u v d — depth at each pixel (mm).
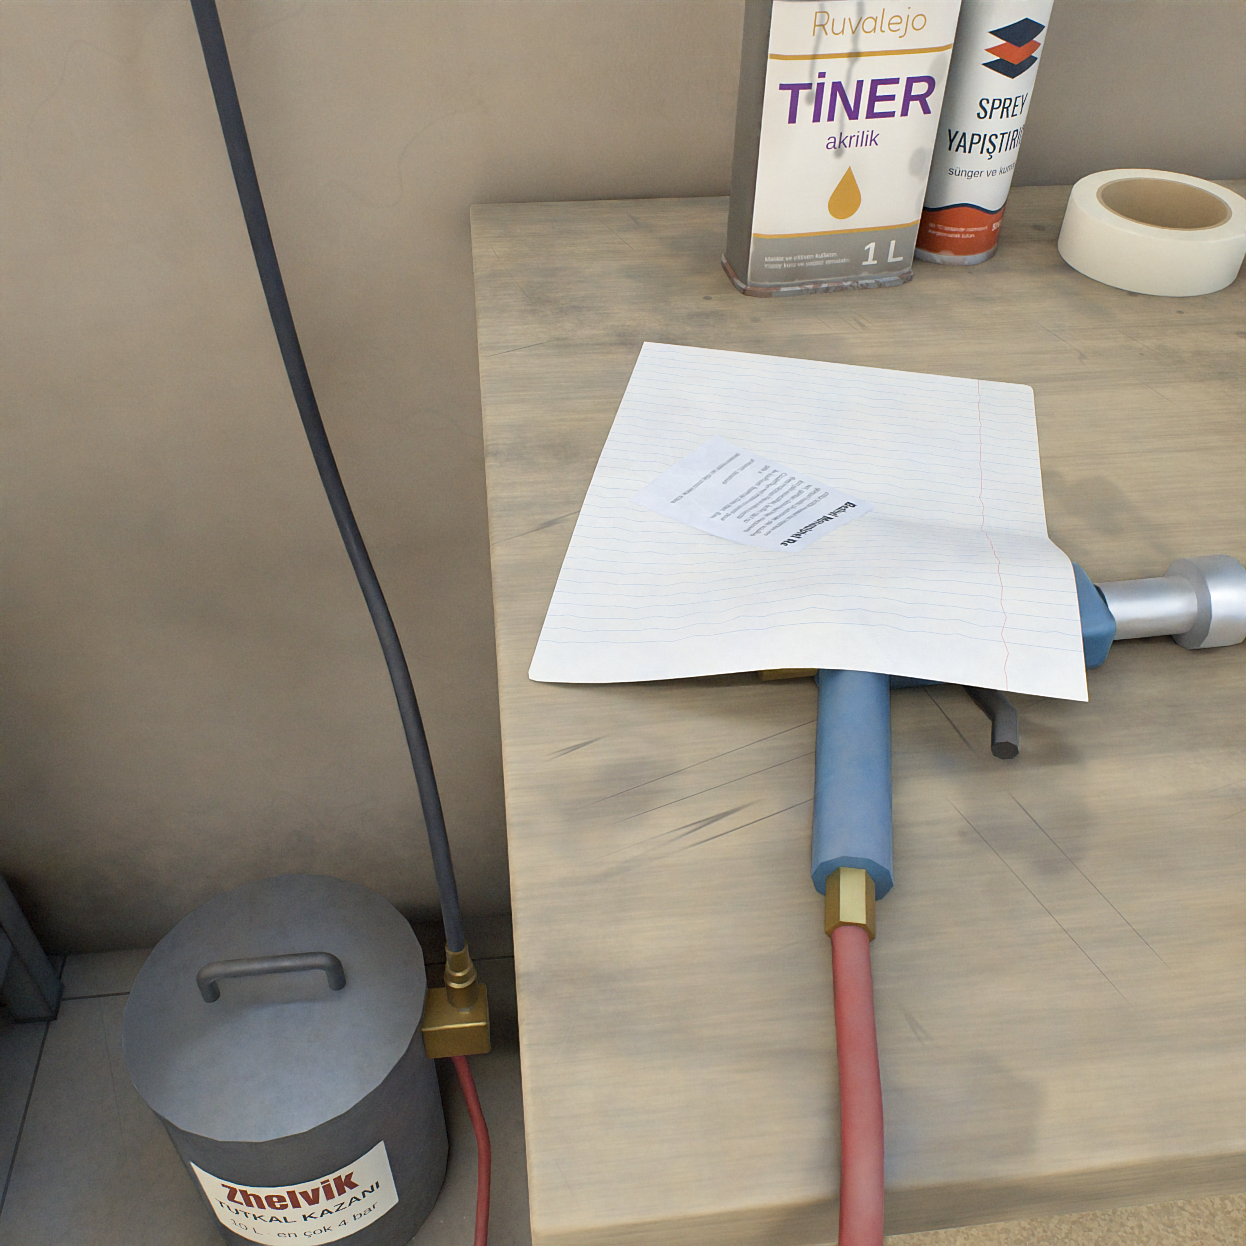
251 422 932
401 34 760
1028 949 394
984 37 678
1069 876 416
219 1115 903
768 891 409
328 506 993
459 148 811
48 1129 1209
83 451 931
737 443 611
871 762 418
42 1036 1284
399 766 1214
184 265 842
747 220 708
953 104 708
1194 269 729
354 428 946
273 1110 906
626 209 823
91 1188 1167
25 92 756
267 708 1138
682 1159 341
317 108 783
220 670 1099
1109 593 483
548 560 539
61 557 995
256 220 784
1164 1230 982
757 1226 341
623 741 459
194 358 890
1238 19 816
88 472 944
